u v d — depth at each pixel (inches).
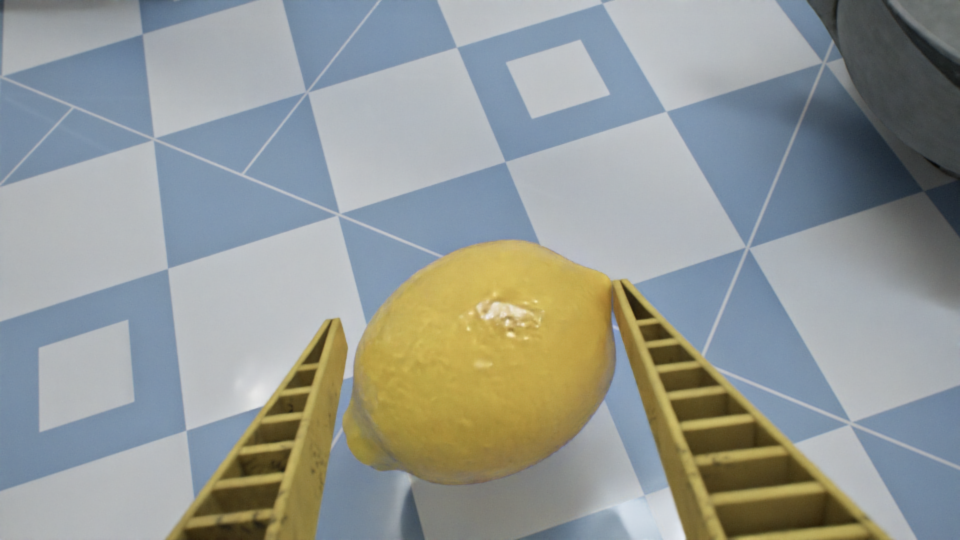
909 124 9.83
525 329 7.28
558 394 7.41
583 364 7.48
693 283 11.50
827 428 10.22
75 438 11.32
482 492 10.29
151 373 11.72
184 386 11.55
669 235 11.95
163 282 12.53
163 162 13.83
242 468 6.31
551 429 7.55
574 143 13.04
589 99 13.49
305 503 6.08
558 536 9.91
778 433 5.51
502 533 10.00
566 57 14.04
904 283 11.13
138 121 14.40
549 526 9.98
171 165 13.77
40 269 12.93
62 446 11.28
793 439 10.20
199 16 15.70
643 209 12.24
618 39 14.13
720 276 11.51
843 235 11.63
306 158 13.51
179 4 15.95
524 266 7.62
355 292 12.05
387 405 7.60
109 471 11.01
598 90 13.57
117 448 11.17
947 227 11.51
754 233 11.81
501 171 12.91
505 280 7.50
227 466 6.11
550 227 12.26
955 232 11.45
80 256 12.98
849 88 13.00
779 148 12.54
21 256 13.11
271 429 6.63
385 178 13.10
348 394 11.20
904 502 9.66
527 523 10.03
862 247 11.49
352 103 14.05
